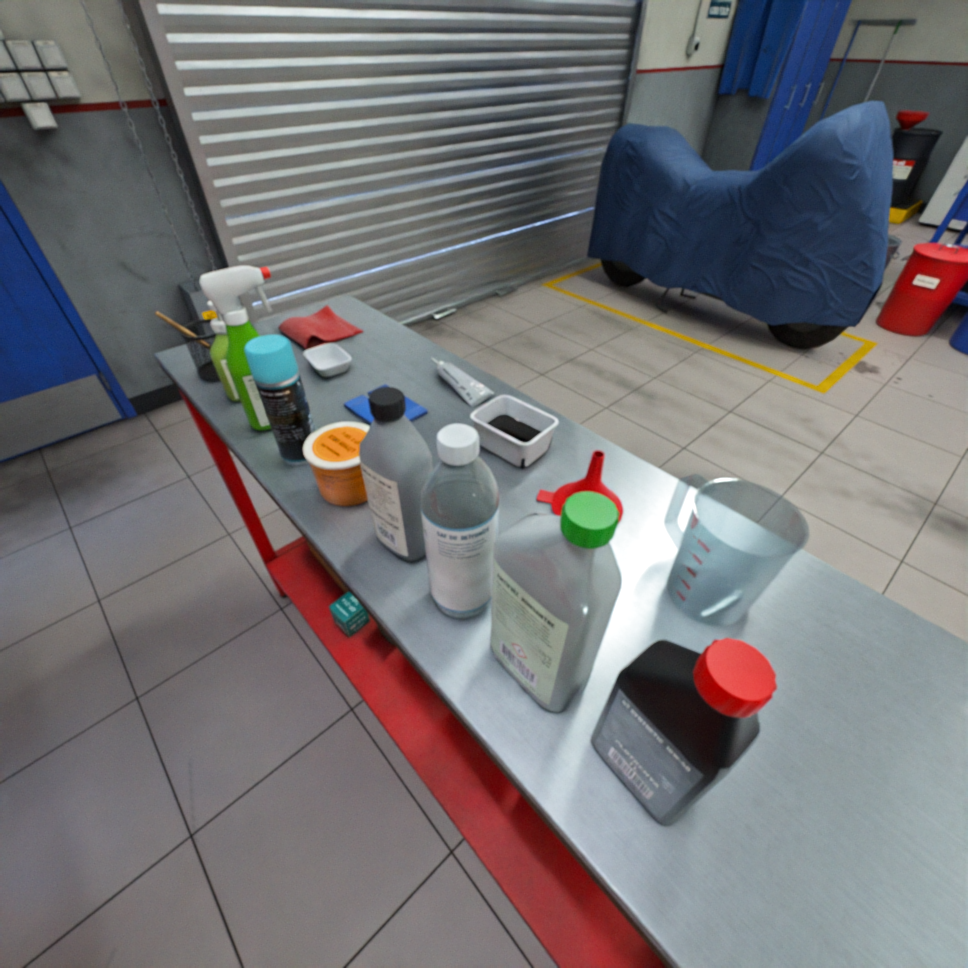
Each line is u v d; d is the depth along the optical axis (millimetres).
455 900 1090
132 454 2229
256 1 1928
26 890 1100
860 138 2231
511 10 2633
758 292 2812
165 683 1449
